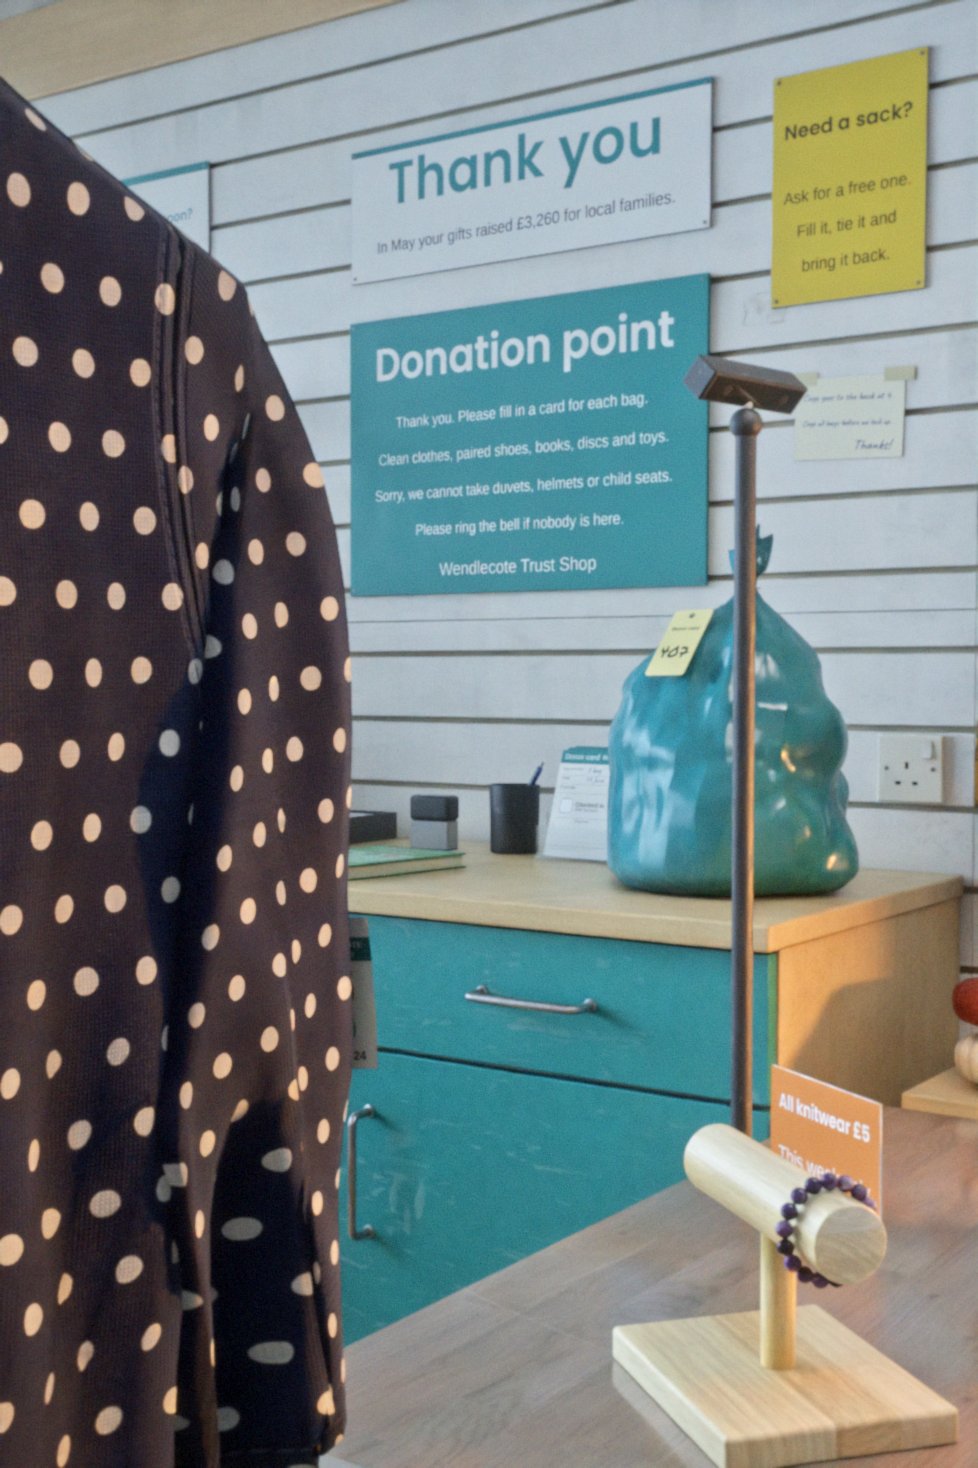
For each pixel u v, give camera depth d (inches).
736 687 57.57
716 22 92.38
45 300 19.69
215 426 22.04
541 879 82.98
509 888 79.39
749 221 91.58
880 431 87.72
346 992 24.06
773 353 90.99
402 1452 37.89
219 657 21.71
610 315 96.02
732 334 92.28
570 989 73.50
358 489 106.30
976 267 84.87
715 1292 47.73
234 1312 23.24
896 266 86.92
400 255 104.23
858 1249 37.53
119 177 117.58
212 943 21.42
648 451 94.89
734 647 57.63
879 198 87.33
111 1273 20.53
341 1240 80.92
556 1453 37.86
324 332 107.98
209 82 112.77
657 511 94.67
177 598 21.29
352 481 106.55
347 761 23.82
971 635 85.44
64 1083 20.02
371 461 105.68
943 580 86.16
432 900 76.81
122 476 20.67
